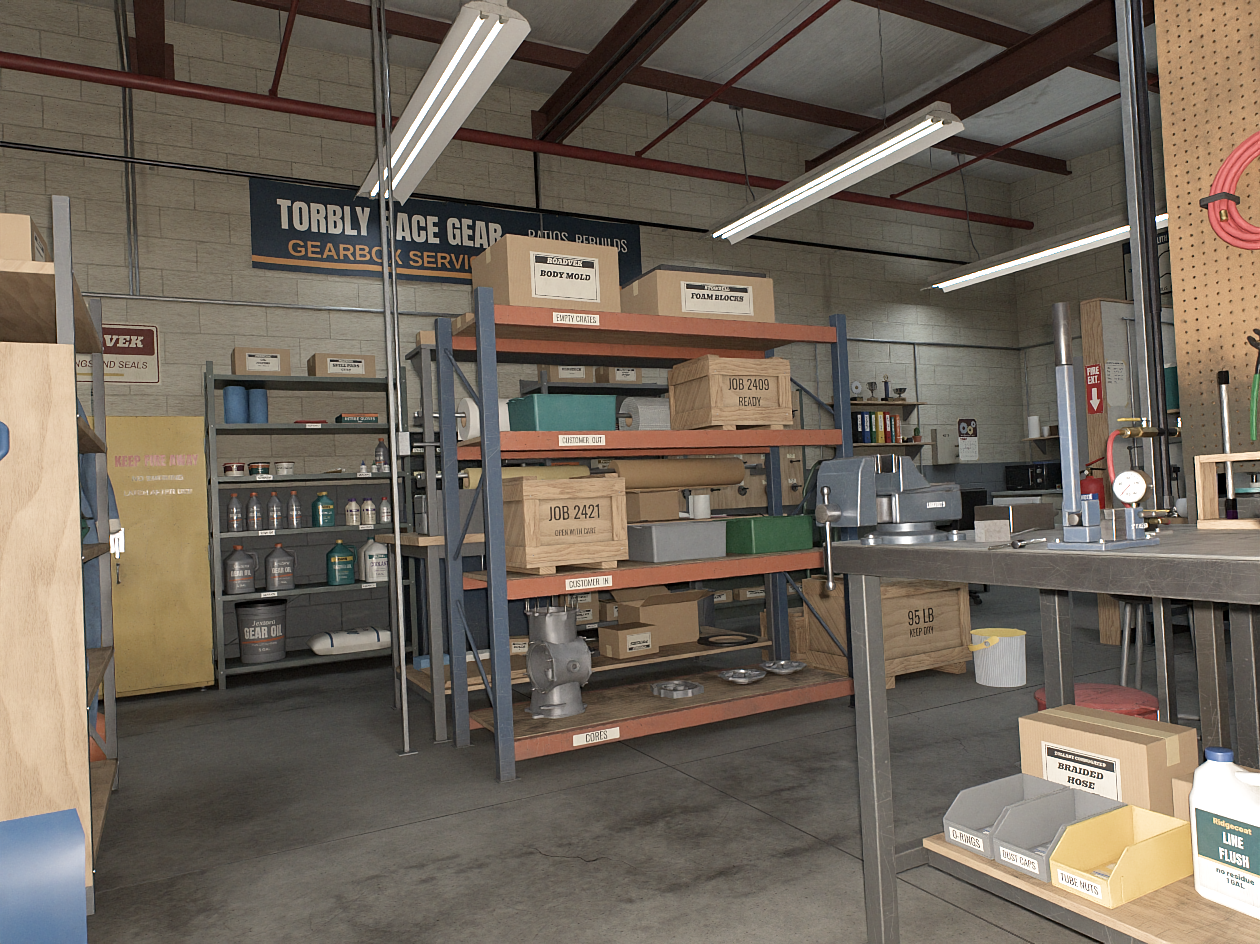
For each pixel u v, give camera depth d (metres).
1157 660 2.151
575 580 3.332
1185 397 2.078
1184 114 2.059
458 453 3.699
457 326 3.989
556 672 3.472
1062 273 8.880
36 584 2.207
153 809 3.048
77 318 2.761
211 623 5.113
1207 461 1.737
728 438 3.699
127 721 4.431
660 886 2.247
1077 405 5.766
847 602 4.007
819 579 4.674
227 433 5.488
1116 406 5.216
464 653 3.670
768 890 2.195
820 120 7.199
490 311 3.212
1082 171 8.651
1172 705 2.140
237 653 5.608
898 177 8.605
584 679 3.590
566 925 2.065
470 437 3.934
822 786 2.946
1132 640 5.192
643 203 7.198
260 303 5.738
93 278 5.316
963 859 1.816
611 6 5.581
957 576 1.583
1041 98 7.240
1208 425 2.035
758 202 6.612
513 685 4.849
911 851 1.901
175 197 5.549
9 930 1.893
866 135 7.500
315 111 5.733
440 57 4.176
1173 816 1.842
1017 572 1.470
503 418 3.958
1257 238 1.865
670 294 3.708
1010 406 9.249
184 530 5.067
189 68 5.619
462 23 3.897
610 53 5.807
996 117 7.582
